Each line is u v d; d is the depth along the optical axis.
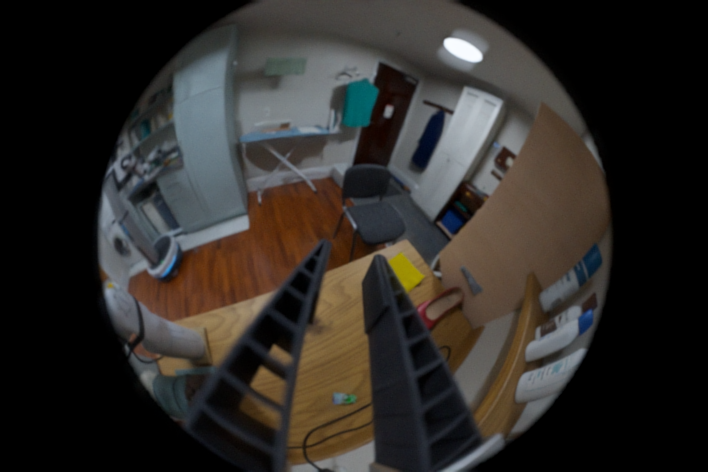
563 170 0.099
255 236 1.472
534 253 0.235
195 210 1.085
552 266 0.178
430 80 1.488
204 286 0.977
